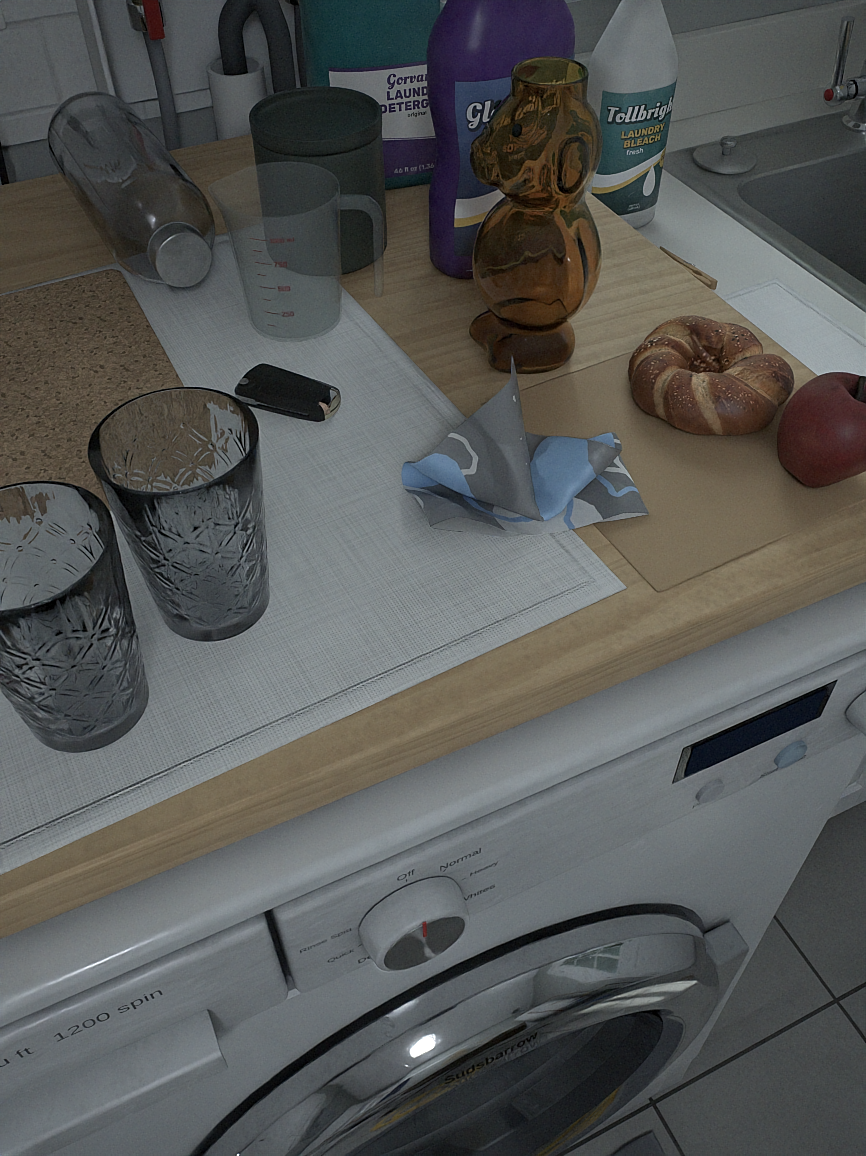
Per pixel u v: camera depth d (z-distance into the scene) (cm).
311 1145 65.0
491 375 71.0
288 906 51.3
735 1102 133.2
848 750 73.0
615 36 95.5
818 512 60.9
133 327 75.0
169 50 97.5
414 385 70.2
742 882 83.7
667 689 57.3
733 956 86.0
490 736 53.9
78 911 48.7
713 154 119.2
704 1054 137.4
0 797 48.2
